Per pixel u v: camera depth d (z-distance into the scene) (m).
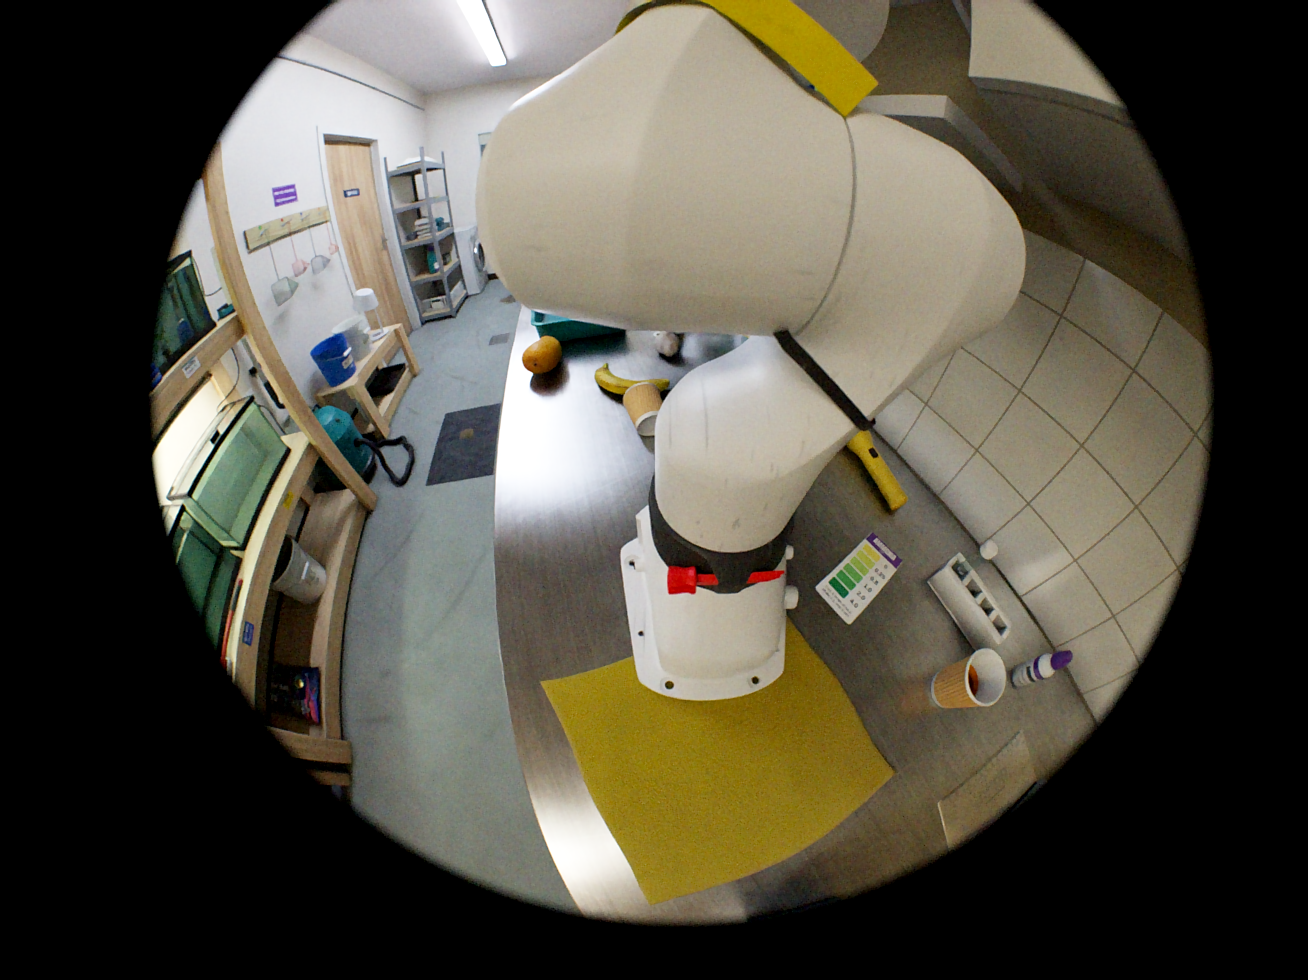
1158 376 0.087
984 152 0.151
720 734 0.182
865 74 0.059
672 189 0.070
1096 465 0.164
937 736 0.143
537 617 0.258
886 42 0.243
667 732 0.183
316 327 1.147
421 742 0.443
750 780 0.145
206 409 0.356
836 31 0.070
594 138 0.064
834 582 0.304
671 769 0.155
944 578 0.266
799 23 0.051
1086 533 0.166
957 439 0.359
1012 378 0.270
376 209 1.774
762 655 0.200
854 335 0.104
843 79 0.060
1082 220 0.138
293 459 0.689
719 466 0.152
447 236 2.844
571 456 0.436
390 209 1.912
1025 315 0.239
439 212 3.029
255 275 0.607
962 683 0.152
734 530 0.178
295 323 0.956
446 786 0.348
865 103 0.178
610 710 0.195
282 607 0.500
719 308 0.100
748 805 0.125
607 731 0.179
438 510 1.202
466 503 1.262
